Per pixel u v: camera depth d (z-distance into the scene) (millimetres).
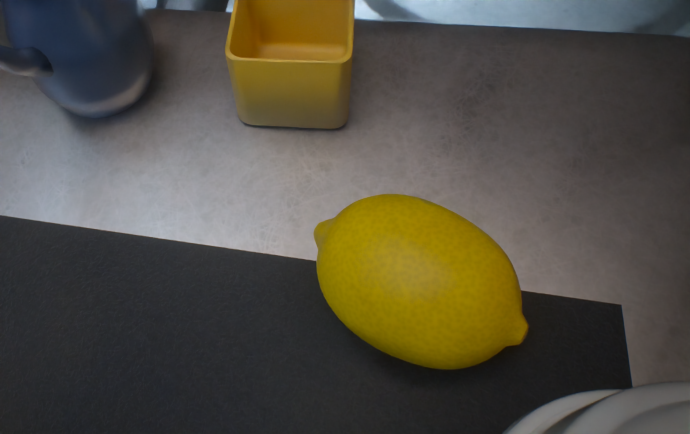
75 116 303
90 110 288
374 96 285
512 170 254
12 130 304
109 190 276
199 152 281
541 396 204
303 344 225
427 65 290
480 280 177
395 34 303
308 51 301
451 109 275
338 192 260
